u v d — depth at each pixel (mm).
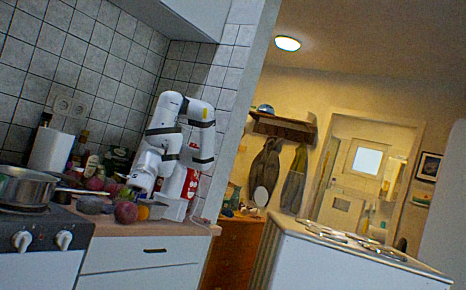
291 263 2152
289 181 4439
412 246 3767
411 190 3857
